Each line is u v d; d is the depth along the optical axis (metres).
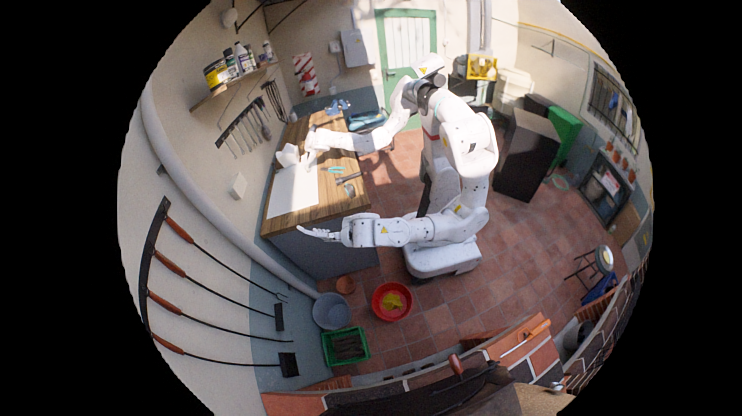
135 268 0.119
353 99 2.478
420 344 1.177
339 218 0.983
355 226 0.520
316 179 1.119
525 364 0.371
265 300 0.753
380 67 2.215
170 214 0.331
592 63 0.846
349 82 2.270
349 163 1.189
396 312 1.360
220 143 0.666
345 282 1.512
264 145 1.215
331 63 1.994
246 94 0.958
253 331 0.562
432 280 1.506
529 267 1.426
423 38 1.999
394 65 2.252
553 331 0.979
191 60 0.329
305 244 1.065
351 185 0.961
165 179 0.317
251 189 0.933
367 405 0.330
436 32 1.929
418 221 0.561
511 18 1.668
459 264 1.234
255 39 1.012
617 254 1.135
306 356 0.862
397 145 2.855
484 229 1.763
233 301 0.513
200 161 0.518
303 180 1.128
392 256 1.690
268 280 0.852
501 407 0.160
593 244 1.370
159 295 0.194
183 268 0.339
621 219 1.152
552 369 0.311
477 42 2.007
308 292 1.191
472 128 0.445
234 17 0.465
